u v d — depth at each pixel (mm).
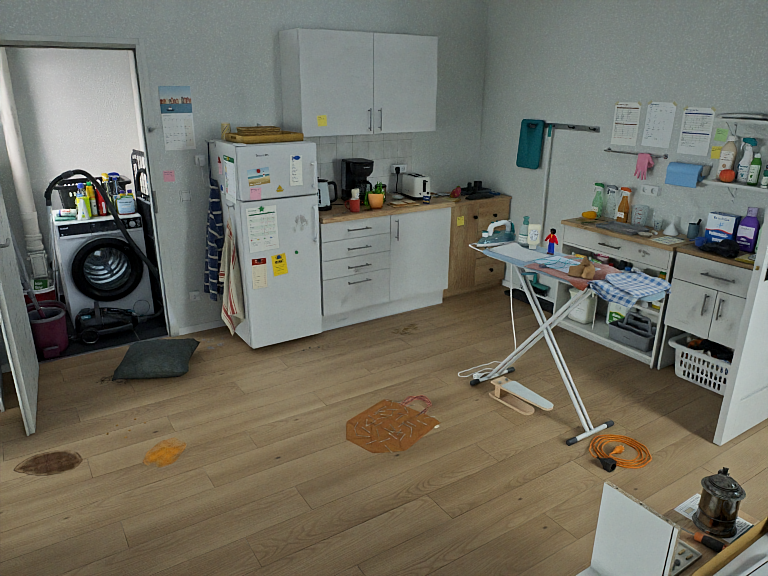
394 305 4847
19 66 4390
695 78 3738
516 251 3386
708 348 3698
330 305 4422
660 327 3866
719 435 3093
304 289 4209
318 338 4404
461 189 5454
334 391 3650
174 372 3722
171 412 3405
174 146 4033
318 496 2721
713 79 3646
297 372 3886
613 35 4167
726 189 3701
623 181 4312
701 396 3613
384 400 3542
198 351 4178
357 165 4476
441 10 4877
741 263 3347
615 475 2878
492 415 3397
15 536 2462
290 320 4219
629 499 1558
